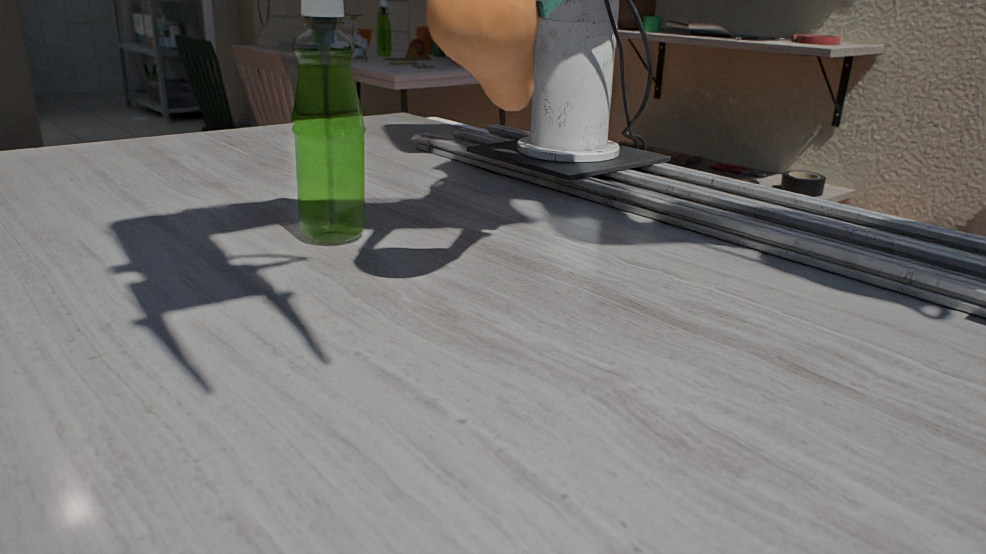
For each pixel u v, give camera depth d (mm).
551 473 358
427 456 368
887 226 713
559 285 585
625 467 365
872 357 484
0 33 4191
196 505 329
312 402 412
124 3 6823
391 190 836
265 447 371
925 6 1939
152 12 5269
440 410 408
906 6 1972
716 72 2430
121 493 335
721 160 2485
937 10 1920
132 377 432
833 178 2215
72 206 743
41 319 500
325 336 489
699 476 360
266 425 390
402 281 583
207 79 2904
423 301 547
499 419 402
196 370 442
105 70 6923
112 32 6871
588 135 882
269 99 2540
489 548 309
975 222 1958
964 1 1871
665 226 739
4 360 446
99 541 307
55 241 645
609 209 790
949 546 319
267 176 878
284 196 800
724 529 325
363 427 391
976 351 497
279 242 660
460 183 874
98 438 374
